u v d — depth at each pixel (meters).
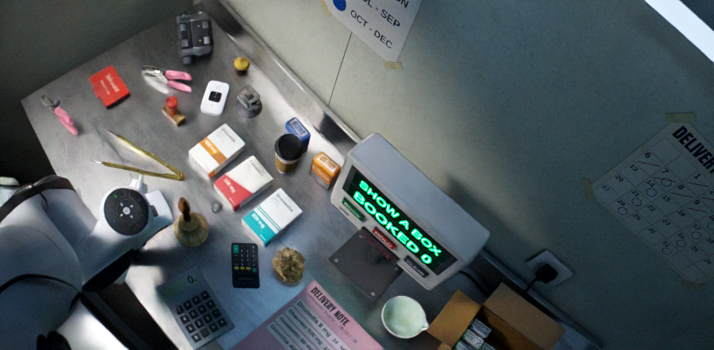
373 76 0.977
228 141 1.015
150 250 0.804
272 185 1.029
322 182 1.068
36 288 0.239
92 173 0.831
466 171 0.956
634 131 0.694
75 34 0.967
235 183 0.962
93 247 0.472
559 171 0.817
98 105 0.929
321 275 0.945
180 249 0.838
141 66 1.049
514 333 0.937
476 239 0.721
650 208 0.741
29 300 0.225
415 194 0.731
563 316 1.007
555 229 0.894
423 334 0.948
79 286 0.327
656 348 0.905
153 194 0.665
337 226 1.035
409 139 1.010
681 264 0.757
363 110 1.054
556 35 0.695
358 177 0.742
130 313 1.288
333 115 1.115
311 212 1.030
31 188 0.393
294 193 1.041
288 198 0.997
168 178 0.912
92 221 0.506
